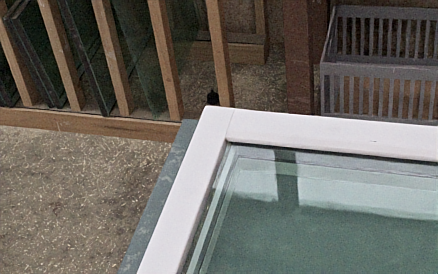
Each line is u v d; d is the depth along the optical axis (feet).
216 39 6.778
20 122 8.116
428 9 7.721
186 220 2.923
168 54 7.038
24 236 7.032
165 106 8.178
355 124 3.216
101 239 6.905
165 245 2.844
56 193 7.392
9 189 7.501
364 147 3.103
